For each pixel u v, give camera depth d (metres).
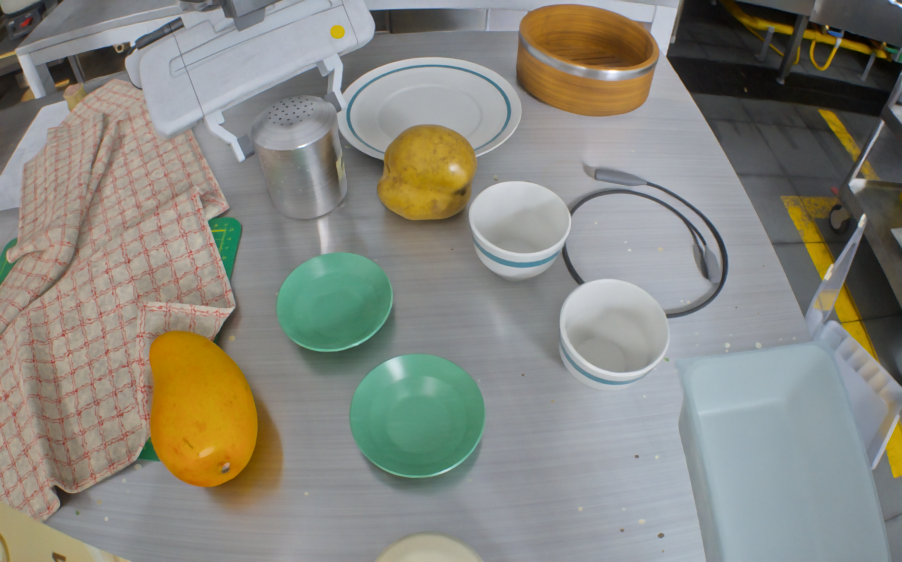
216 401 0.301
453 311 0.410
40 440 0.302
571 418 0.362
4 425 0.327
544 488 0.334
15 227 0.460
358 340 0.373
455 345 0.394
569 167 0.504
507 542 0.313
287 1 0.395
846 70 2.283
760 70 2.149
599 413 0.364
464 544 0.262
